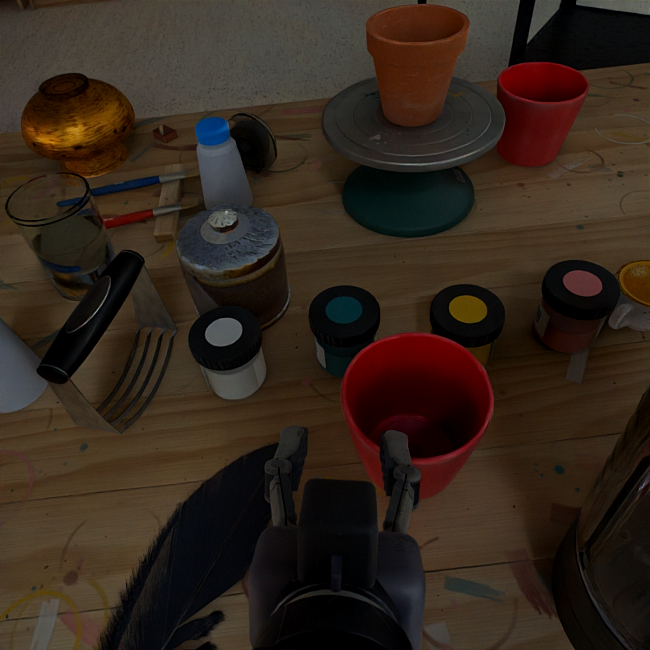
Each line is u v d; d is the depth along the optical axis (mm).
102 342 567
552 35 2283
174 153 802
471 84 645
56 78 740
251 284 510
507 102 664
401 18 578
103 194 731
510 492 433
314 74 2629
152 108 2514
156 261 646
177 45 2972
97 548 426
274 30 3017
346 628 139
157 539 427
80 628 389
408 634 167
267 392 512
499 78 681
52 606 400
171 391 520
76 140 706
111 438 491
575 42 2225
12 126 2492
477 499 431
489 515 422
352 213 663
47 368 395
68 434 496
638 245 608
